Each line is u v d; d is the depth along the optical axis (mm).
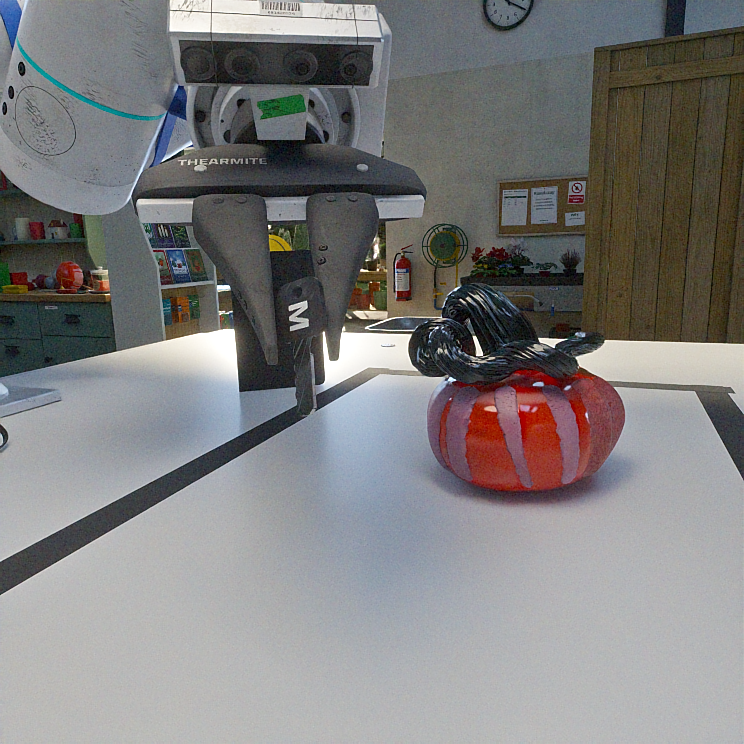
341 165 293
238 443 584
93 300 2924
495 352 421
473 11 5036
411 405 706
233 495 461
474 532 391
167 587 337
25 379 919
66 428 653
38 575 354
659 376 819
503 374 417
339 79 272
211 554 373
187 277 3020
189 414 695
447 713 241
